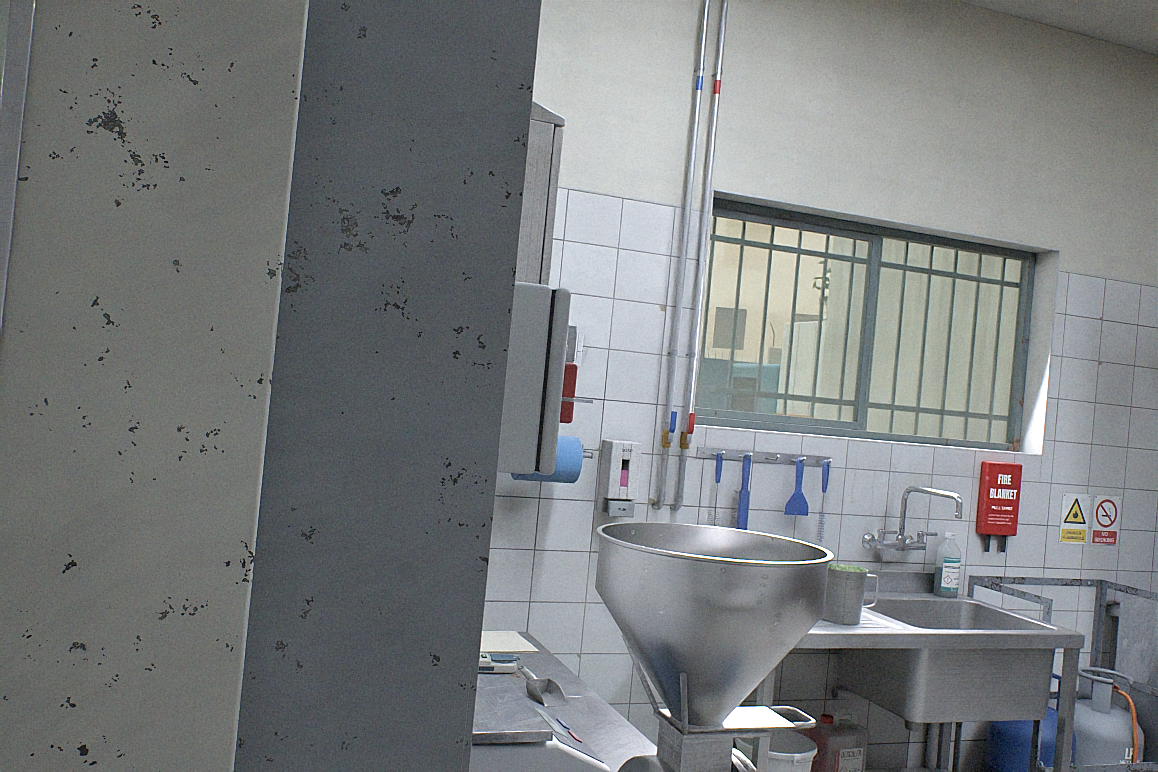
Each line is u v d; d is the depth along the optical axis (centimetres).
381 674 67.7
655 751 187.0
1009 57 403.6
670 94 352.9
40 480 56.2
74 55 56.4
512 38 70.0
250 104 59.7
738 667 115.7
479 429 69.7
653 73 350.5
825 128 374.8
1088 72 417.8
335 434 66.4
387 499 67.6
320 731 66.3
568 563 342.5
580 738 176.7
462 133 68.9
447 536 69.0
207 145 58.9
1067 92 414.1
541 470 84.6
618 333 347.4
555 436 84.8
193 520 59.0
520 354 83.6
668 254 353.3
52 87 56.1
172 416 58.5
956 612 382.4
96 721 57.4
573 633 343.6
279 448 65.2
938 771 389.0
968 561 400.5
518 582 336.5
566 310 84.9
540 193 161.6
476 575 69.8
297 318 65.4
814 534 375.8
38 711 56.4
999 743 380.5
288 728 65.6
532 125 161.0
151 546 58.2
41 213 56.0
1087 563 421.8
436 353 68.6
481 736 156.7
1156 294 432.5
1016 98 405.2
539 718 165.8
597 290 344.4
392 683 67.9
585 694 218.3
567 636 342.8
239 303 59.6
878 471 385.1
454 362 69.0
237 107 59.4
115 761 57.7
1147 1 379.1
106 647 57.5
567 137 340.1
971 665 328.8
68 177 56.4
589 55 342.3
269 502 65.0
